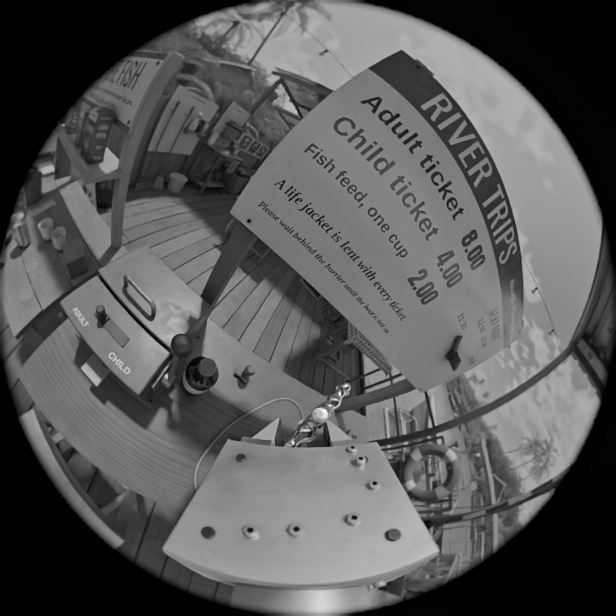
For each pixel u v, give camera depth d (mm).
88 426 100
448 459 786
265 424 416
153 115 582
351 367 2505
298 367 1758
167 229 1376
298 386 588
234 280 1782
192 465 222
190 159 1667
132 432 173
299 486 54
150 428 209
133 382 162
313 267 272
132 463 131
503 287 203
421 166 148
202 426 299
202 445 269
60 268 152
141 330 211
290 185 201
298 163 180
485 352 307
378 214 204
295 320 2182
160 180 1390
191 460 228
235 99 4370
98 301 158
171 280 293
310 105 2022
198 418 304
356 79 87
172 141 1078
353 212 210
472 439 16598
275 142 9888
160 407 254
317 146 162
